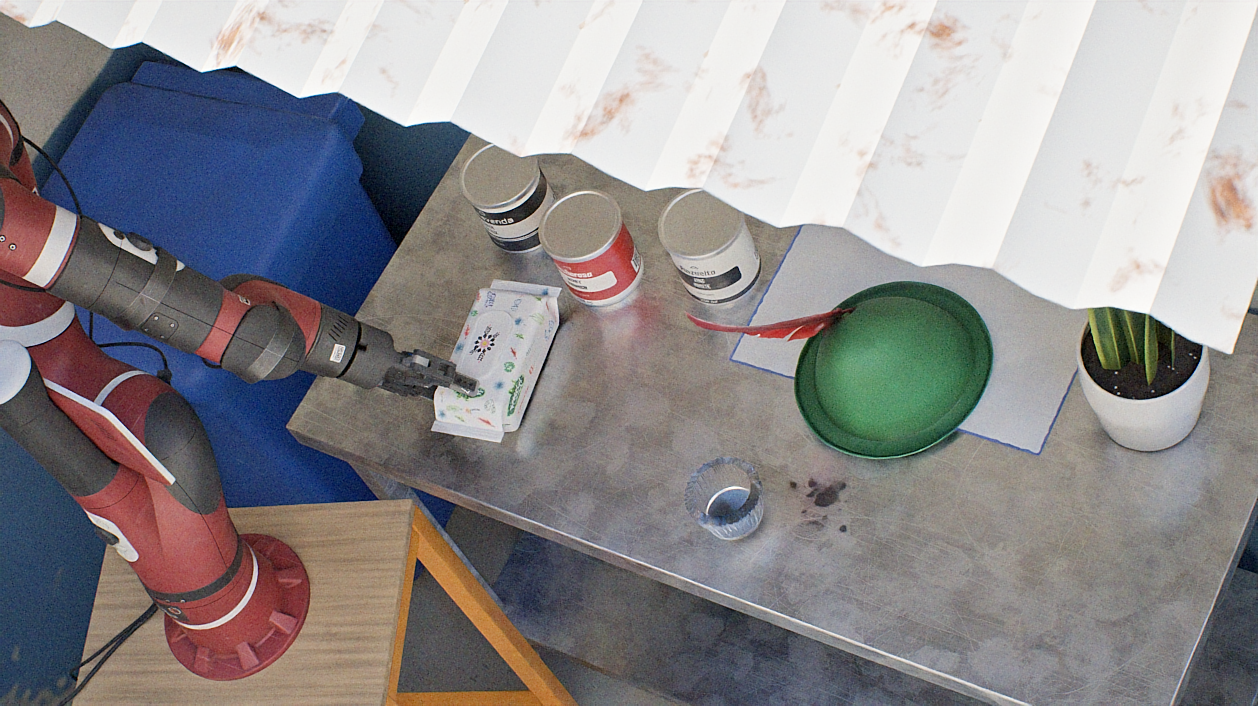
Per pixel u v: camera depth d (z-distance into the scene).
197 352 2.204
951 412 2.340
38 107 3.045
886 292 2.456
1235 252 0.878
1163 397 2.123
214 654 2.539
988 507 2.267
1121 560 2.183
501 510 2.459
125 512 2.285
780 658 2.969
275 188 2.834
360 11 1.113
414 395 2.523
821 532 2.314
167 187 2.891
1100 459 2.257
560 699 3.092
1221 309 0.871
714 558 2.337
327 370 2.404
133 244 2.144
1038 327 2.373
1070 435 2.285
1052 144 0.920
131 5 1.199
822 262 2.514
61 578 3.383
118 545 2.338
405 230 3.399
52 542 3.340
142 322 2.151
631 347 2.531
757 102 0.989
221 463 3.110
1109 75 0.930
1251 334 2.282
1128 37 0.934
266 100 2.963
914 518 2.288
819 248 2.527
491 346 2.504
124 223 2.878
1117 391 2.161
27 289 2.225
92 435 2.177
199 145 2.917
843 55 0.994
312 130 2.877
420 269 2.700
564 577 3.151
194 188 2.873
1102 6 0.935
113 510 2.275
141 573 2.388
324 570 2.575
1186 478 2.211
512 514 2.451
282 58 1.125
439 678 3.349
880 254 2.495
